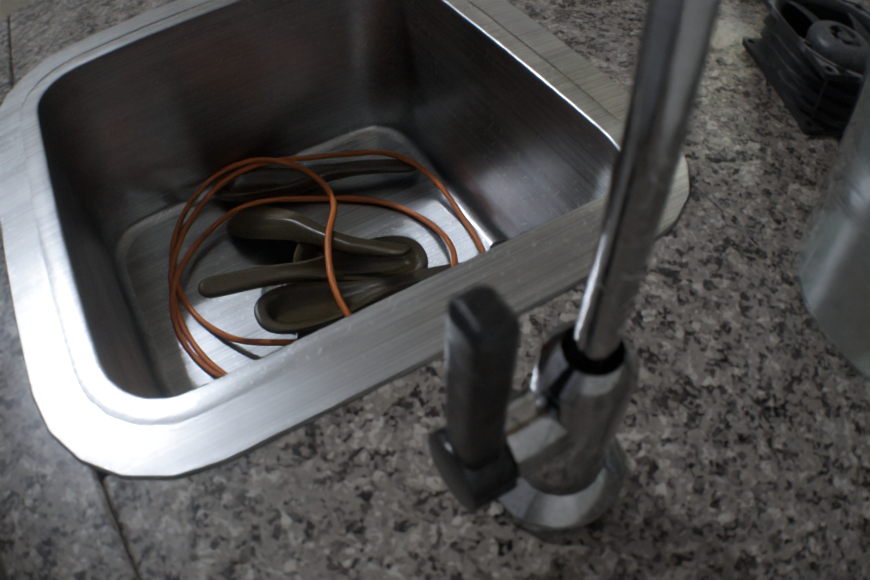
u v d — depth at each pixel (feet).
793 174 0.957
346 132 1.626
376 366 0.763
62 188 1.060
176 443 0.706
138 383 0.992
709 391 0.745
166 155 1.402
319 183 1.466
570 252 0.857
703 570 0.624
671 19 0.286
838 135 1.014
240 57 1.341
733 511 0.660
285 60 1.404
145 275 1.395
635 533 0.652
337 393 0.744
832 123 1.009
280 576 0.629
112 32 1.206
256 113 1.457
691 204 0.915
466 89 1.295
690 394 0.743
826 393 0.737
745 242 0.875
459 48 1.251
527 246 0.864
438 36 1.299
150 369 1.215
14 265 0.856
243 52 1.336
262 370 0.761
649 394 0.745
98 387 0.745
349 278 1.301
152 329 1.314
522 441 0.529
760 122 1.028
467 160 1.415
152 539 0.646
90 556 0.630
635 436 0.715
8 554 0.620
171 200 1.487
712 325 0.798
